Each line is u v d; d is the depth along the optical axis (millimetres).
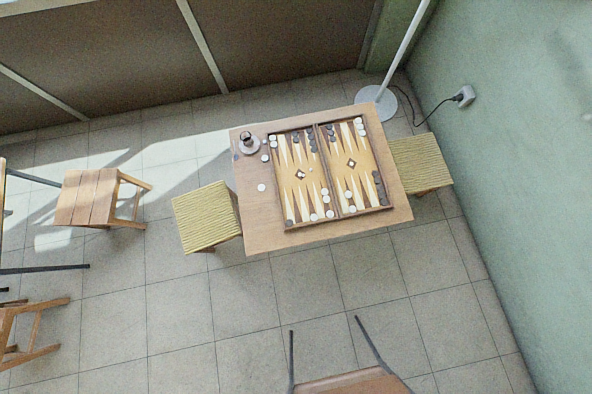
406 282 1400
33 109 1570
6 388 1299
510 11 985
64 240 1516
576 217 904
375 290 1392
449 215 1502
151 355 1327
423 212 1511
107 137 1715
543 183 996
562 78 859
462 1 1198
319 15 1359
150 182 1611
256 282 1419
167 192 1589
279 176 1045
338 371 1285
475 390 1247
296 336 1336
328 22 1414
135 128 1730
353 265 1433
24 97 1468
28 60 1258
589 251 885
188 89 1687
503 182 1180
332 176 1039
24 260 1487
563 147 899
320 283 1409
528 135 1016
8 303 1327
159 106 1777
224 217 1202
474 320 1337
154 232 1516
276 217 1002
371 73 1814
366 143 1079
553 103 902
